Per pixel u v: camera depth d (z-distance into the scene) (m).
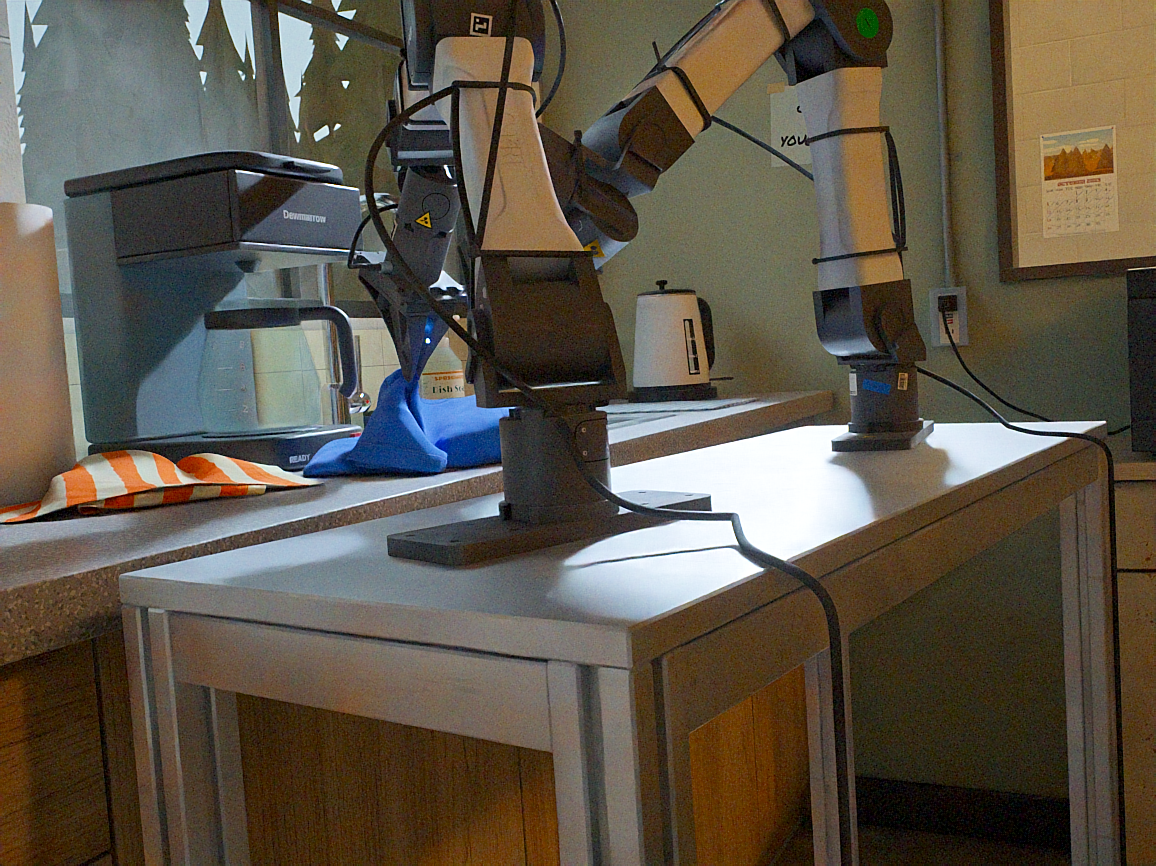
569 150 0.892
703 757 1.668
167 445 1.204
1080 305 2.089
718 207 2.375
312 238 1.225
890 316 1.028
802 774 2.156
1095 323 2.081
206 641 0.564
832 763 1.299
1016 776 2.214
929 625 2.262
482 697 0.459
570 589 0.487
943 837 2.259
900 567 0.649
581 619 0.431
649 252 2.452
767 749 1.957
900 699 2.300
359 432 1.286
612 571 0.521
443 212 1.063
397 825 0.976
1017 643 2.191
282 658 0.530
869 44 0.999
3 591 0.598
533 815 1.195
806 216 2.296
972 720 2.242
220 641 0.557
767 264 2.340
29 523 0.888
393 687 0.489
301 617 0.517
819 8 0.978
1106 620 1.117
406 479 1.040
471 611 0.457
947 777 2.273
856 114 1.019
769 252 2.336
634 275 2.472
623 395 0.637
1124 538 1.706
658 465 0.985
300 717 0.867
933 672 2.267
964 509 0.752
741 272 2.366
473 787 1.089
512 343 0.629
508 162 0.696
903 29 2.182
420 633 0.473
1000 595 2.197
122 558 0.678
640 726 0.417
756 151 2.329
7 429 1.050
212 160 1.141
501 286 0.638
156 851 0.603
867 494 0.720
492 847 1.118
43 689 0.664
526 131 0.716
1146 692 1.712
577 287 0.650
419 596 0.493
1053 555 2.148
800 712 2.156
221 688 0.561
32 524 0.880
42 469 1.069
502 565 0.555
